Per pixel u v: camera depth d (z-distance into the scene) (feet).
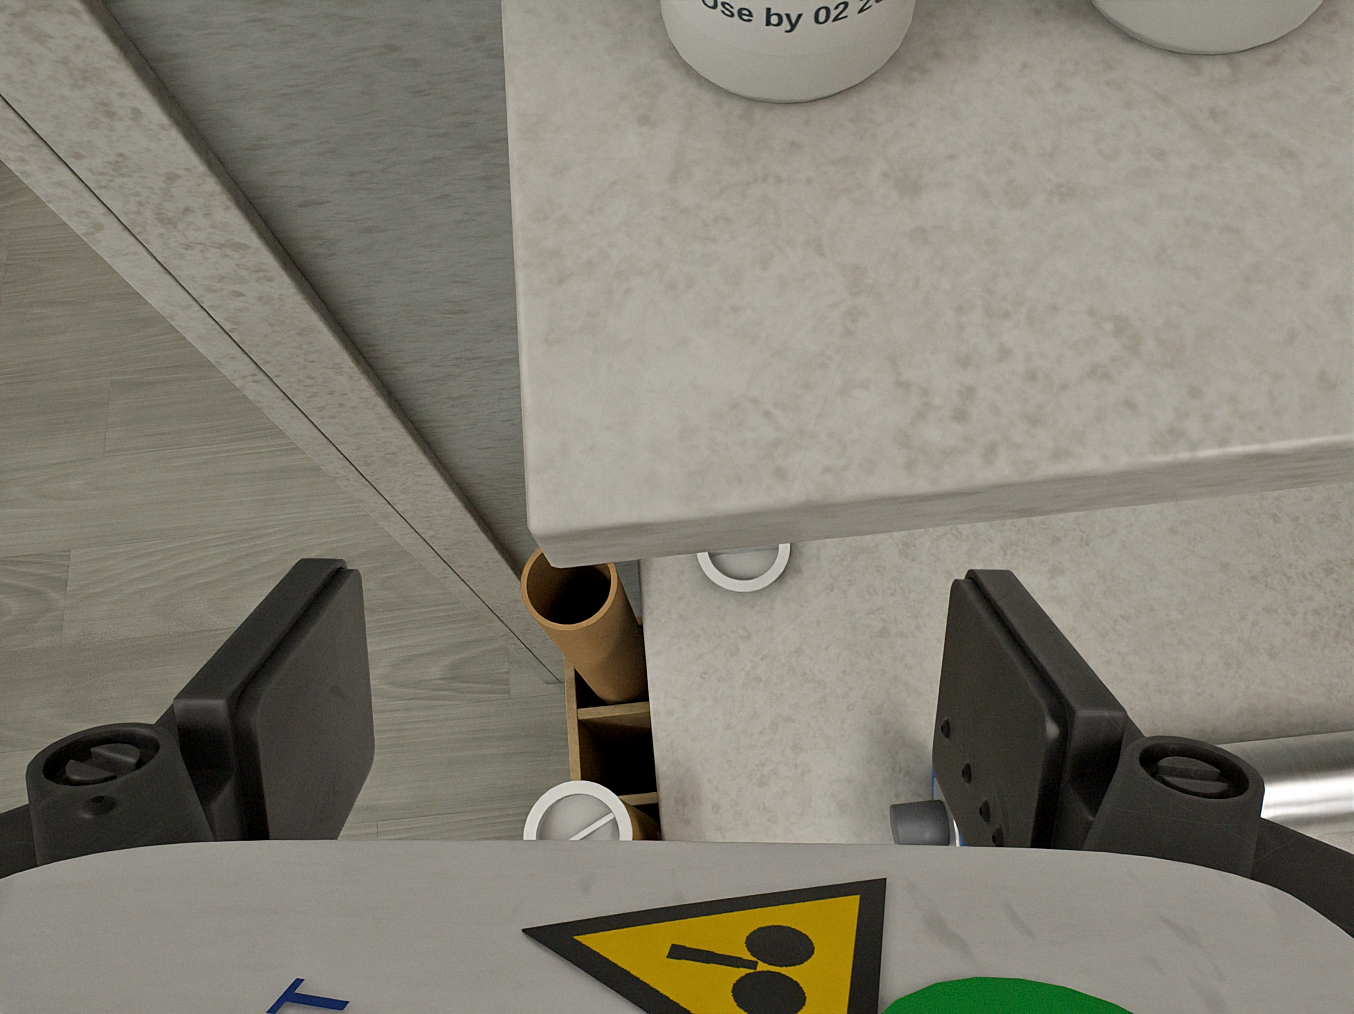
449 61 1.277
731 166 0.598
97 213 1.421
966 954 0.203
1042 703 0.347
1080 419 0.537
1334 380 0.537
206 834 0.277
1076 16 0.621
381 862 0.233
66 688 5.112
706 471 0.538
